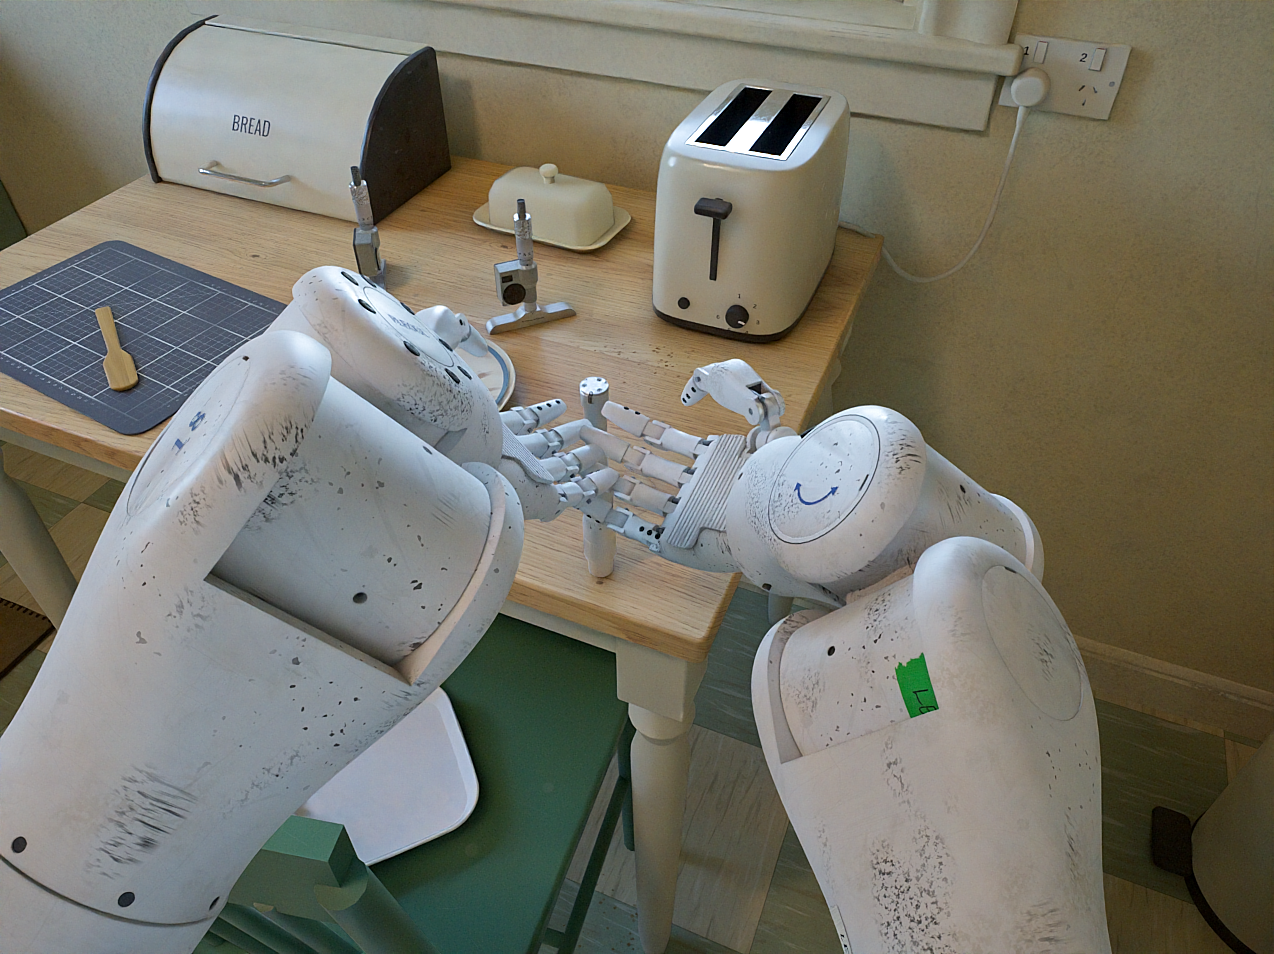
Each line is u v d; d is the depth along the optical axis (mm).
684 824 1347
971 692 279
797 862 1305
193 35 1250
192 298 1043
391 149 1170
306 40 1269
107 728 232
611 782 1397
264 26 1258
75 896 230
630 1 1111
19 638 1587
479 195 1247
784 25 1050
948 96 1046
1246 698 1413
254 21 1275
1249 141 971
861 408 372
